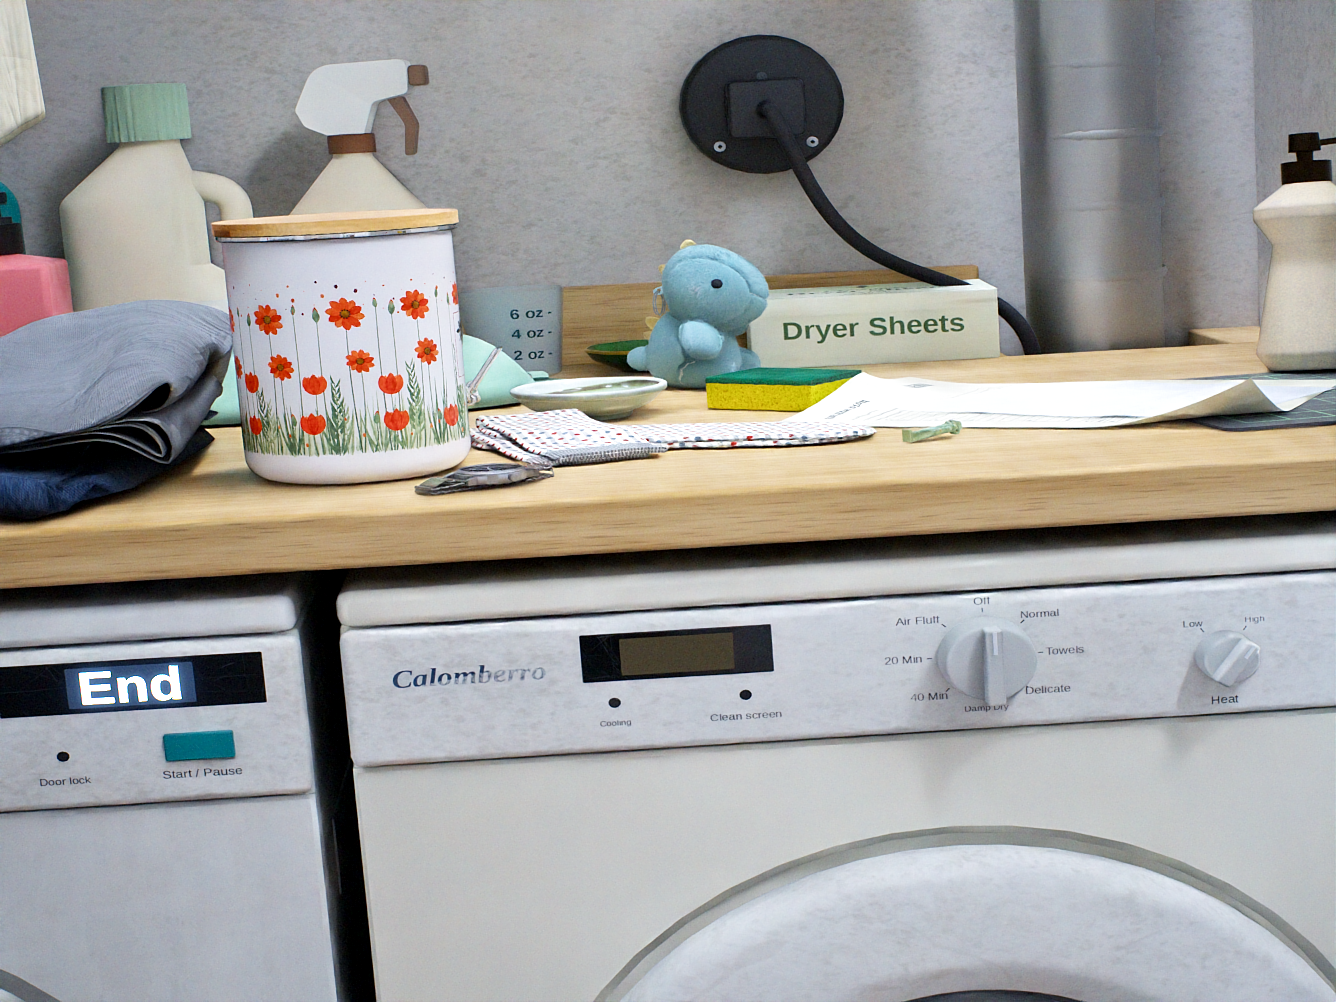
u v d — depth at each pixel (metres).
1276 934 1.308
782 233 1.897
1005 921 1.250
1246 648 1.234
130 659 1.233
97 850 1.259
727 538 1.228
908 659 1.254
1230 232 1.914
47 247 1.871
